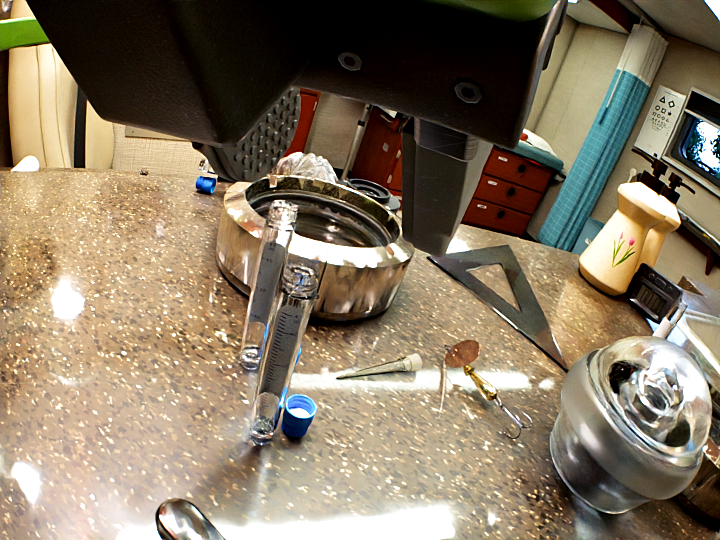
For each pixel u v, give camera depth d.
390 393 0.231
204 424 0.179
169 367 0.197
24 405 0.149
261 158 0.130
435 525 0.174
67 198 0.285
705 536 0.203
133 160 1.282
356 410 0.214
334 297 0.248
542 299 0.391
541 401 0.266
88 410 0.162
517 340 0.316
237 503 0.156
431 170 0.081
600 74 2.638
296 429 0.186
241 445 0.178
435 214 0.094
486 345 0.297
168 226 0.294
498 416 0.242
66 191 0.293
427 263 0.368
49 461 0.137
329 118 2.959
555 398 0.273
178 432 0.172
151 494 0.146
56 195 0.284
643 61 2.126
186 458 0.163
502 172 2.837
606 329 0.392
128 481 0.146
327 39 0.054
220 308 0.242
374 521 0.168
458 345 0.261
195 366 0.203
